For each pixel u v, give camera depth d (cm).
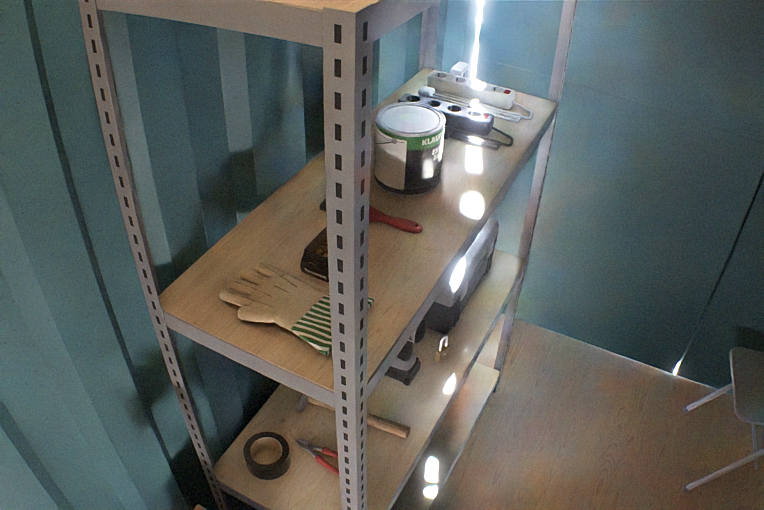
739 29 179.3
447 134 159.9
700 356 259.0
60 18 78.6
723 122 199.8
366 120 69.6
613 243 248.7
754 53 181.1
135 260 104.7
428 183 140.2
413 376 177.0
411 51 192.6
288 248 125.5
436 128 133.6
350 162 70.5
